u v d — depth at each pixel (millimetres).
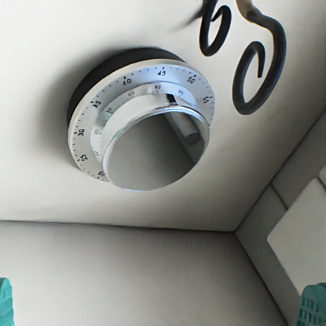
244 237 484
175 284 432
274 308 451
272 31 247
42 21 314
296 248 407
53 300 384
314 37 369
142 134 329
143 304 408
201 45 327
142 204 435
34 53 326
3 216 406
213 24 343
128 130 324
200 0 330
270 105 400
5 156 371
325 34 369
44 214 416
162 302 415
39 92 345
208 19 331
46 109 355
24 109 350
